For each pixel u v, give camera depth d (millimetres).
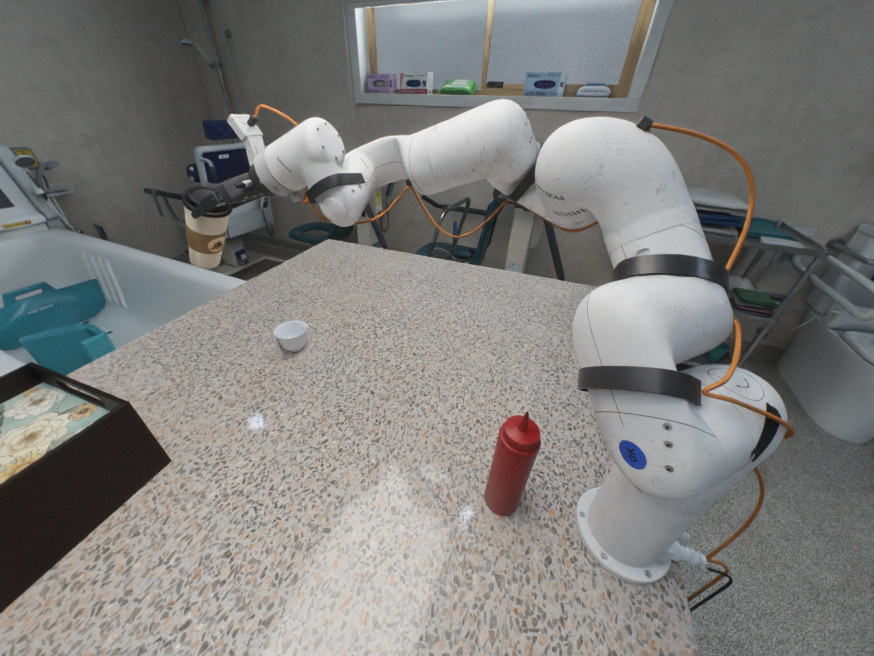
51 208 1868
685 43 1618
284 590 410
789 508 1345
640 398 272
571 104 1908
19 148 2037
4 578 381
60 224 1985
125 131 2516
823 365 1721
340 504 500
